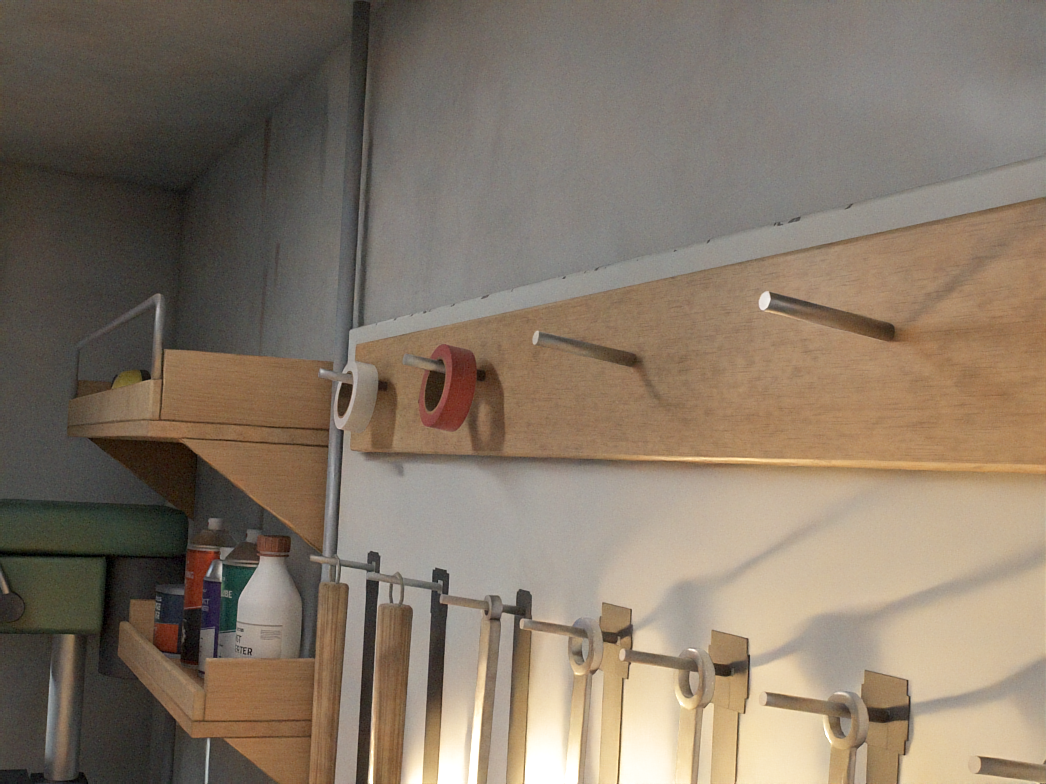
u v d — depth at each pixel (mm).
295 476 1386
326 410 1398
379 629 1063
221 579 1609
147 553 1939
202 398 1357
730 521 703
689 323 726
